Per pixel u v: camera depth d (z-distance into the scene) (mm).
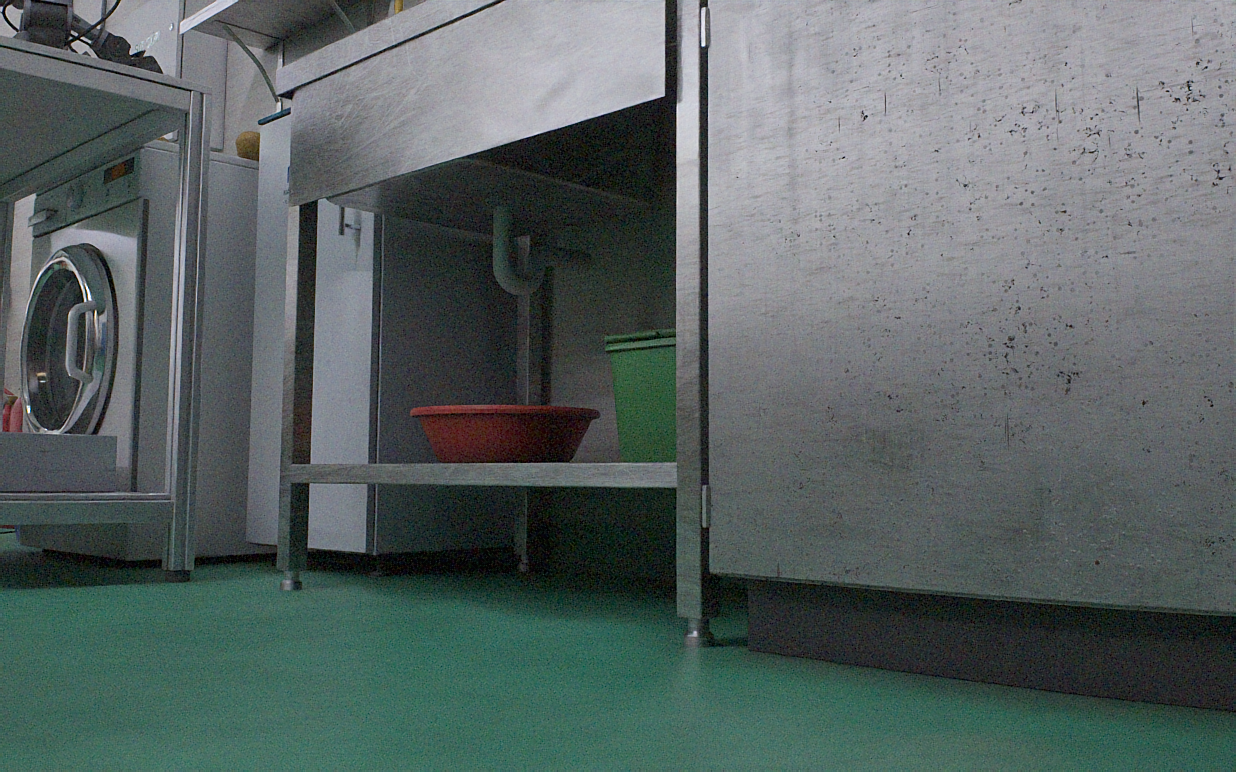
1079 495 950
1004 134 1019
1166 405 907
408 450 2134
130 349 2279
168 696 972
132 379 2268
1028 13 1012
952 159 1053
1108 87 957
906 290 1076
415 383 2155
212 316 2395
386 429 2103
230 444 2405
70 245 2468
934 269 1057
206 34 3306
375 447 2087
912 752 791
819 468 1128
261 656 1191
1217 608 868
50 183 2560
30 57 1851
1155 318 918
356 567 2304
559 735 838
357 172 1767
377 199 1909
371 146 1746
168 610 1578
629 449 1604
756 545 1174
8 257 2729
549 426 1811
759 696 988
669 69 1926
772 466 1167
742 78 1232
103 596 1741
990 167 1026
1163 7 929
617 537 2120
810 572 1127
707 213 1311
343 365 2151
